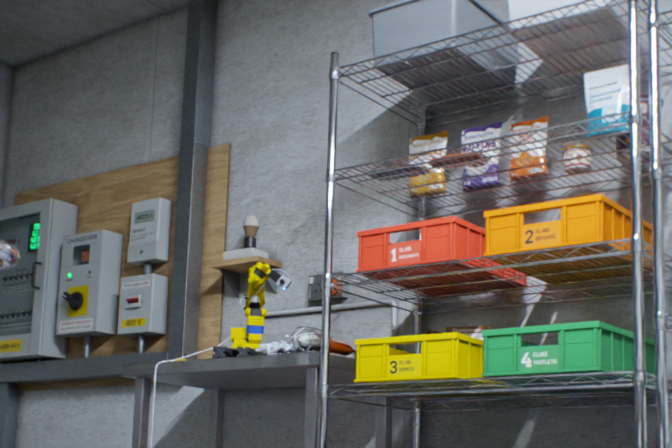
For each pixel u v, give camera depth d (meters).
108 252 4.114
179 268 3.846
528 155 2.931
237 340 3.302
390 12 2.959
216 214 3.881
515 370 2.526
